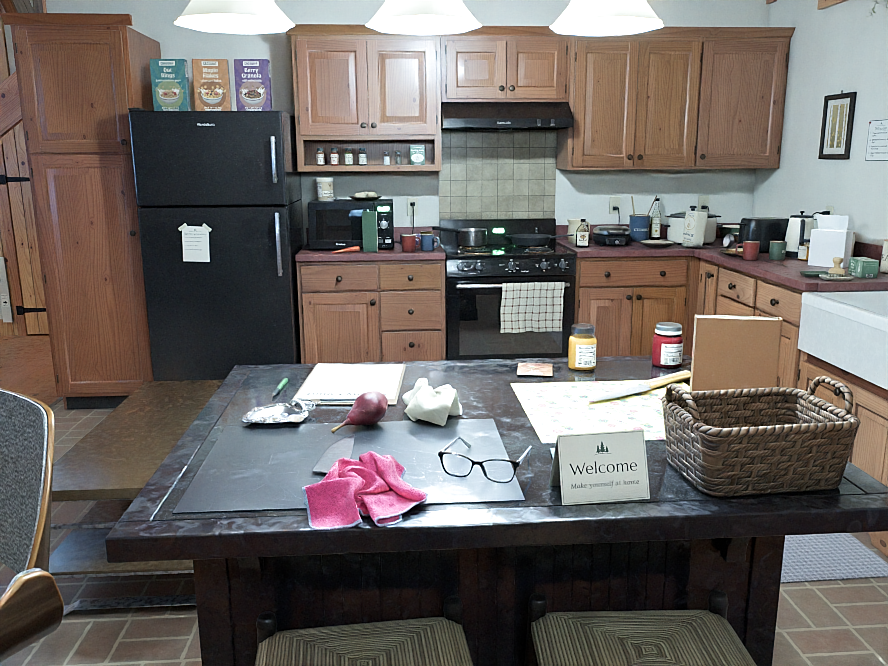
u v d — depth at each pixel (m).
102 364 4.378
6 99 6.024
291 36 4.337
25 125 4.080
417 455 1.339
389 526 1.086
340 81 4.393
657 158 4.621
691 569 1.482
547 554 1.445
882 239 3.737
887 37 3.667
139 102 4.192
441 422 1.480
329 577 1.424
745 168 4.694
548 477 1.249
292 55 4.360
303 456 1.337
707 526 1.119
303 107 4.409
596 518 1.106
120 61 4.025
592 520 1.104
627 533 1.112
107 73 4.038
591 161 4.597
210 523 1.097
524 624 1.475
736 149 4.647
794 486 1.179
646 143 4.604
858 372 2.882
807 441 1.155
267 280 4.185
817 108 4.280
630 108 4.543
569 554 1.449
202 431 1.470
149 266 4.123
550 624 1.345
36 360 5.633
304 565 1.413
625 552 1.456
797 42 4.475
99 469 2.519
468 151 4.855
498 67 4.436
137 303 4.314
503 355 4.500
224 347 4.251
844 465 1.183
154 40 4.484
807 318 3.230
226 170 4.041
